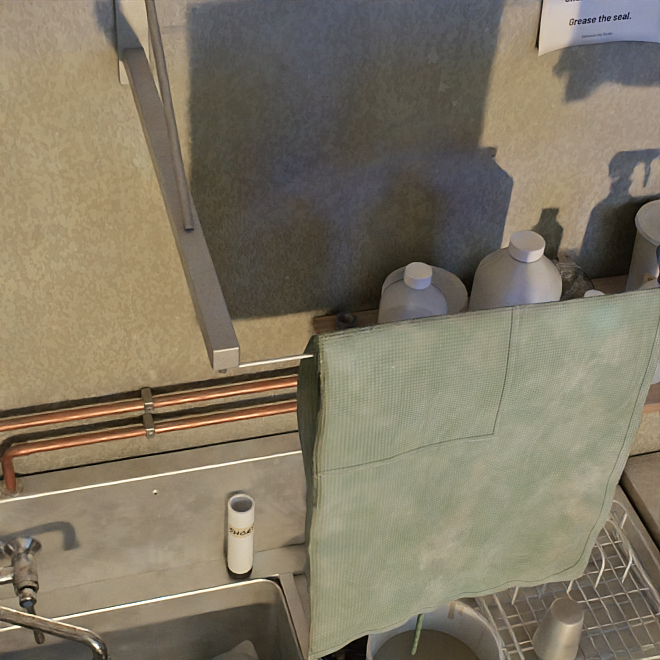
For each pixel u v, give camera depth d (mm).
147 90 1242
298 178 1501
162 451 1784
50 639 1856
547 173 1611
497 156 1566
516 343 1045
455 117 1503
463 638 1704
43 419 1628
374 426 1051
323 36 1369
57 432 1694
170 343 1636
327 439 1044
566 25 1449
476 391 1066
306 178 1504
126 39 1298
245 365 989
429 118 1492
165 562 1900
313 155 1482
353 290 1662
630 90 1551
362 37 1385
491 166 1575
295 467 1825
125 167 1418
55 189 1412
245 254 1563
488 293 1435
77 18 1271
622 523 1988
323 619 1201
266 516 1890
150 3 1112
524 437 1135
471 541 1229
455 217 1620
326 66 1398
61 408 1664
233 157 1451
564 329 1052
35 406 1647
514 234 1428
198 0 1296
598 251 1745
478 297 1456
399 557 1187
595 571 1937
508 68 1473
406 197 1572
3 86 1302
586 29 1462
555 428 1141
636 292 1052
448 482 1144
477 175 1579
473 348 1034
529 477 1183
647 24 1475
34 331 1554
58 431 1694
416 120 1489
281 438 1818
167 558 1895
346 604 1199
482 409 1086
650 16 1469
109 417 1702
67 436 1706
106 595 1866
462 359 1037
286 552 1950
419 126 1497
